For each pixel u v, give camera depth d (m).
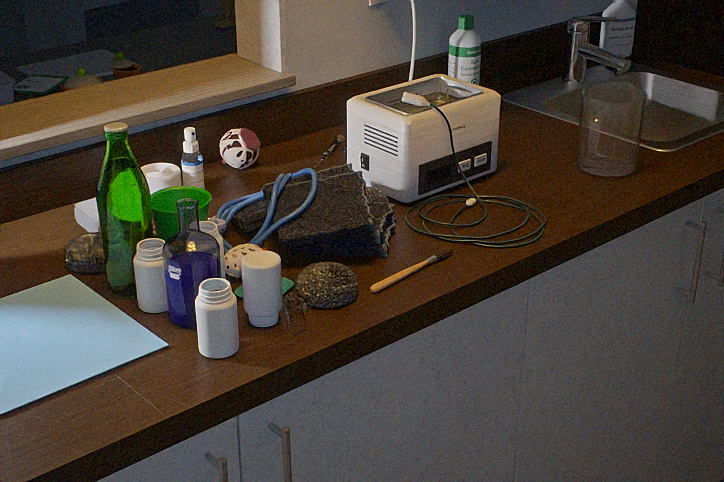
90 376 1.203
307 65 1.886
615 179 1.729
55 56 2.322
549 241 1.524
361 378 1.371
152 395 1.177
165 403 1.163
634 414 1.913
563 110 2.133
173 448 1.194
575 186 1.703
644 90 2.263
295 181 1.515
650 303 1.814
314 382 1.314
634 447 1.957
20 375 1.204
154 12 4.016
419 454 1.513
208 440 1.226
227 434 1.244
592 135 1.912
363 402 1.390
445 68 2.095
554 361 1.670
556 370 1.683
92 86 1.777
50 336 1.281
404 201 1.625
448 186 1.672
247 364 1.233
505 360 1.578
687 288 1.885
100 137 1.658
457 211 1.616
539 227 1.550
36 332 1.289
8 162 1.569
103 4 3.504
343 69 1.946
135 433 1.116
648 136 2.288
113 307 1.344
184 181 1.644
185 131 1.613
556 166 1.779
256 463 1.293
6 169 1.555
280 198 1.467
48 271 1.440
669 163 1.792
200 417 1.170
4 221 1.575
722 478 2.289
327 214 1.437
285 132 1.878
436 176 1.639
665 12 3.495
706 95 2.160
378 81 1.986
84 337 1.279
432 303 1.374
